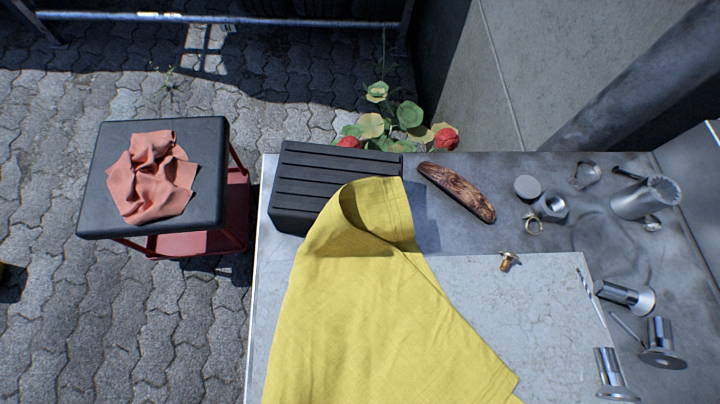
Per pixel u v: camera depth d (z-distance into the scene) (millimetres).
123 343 1010
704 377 280
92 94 1378
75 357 987
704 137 322
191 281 1100
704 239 324
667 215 343
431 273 297
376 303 278
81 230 744
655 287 310
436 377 259
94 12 1338
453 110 1142
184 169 815
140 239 1144
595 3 528
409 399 251
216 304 1076
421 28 1513
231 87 1443
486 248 314
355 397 249
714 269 316
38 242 1117
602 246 323
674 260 323
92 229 747
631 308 291
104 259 1109
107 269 1096
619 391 247
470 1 989
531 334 283
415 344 267
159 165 795
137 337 1022
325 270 287
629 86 358
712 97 370
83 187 1209
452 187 319
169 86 1421
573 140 445
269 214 262
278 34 1598
